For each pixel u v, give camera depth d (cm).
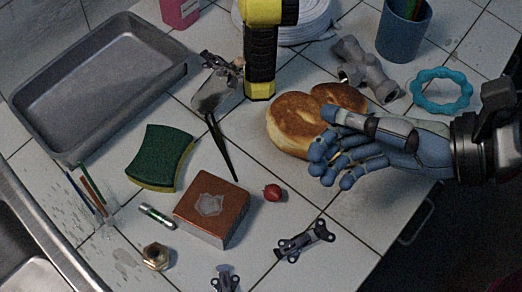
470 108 67.7
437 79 70.8
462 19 80.0
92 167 61.1
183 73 69.1
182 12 72.3
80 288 51.3
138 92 62.0
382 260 139.4
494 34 78.2
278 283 52.7
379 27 70.4
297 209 58.1
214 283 52.6
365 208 58.1
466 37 77.1
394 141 37.4
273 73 63.7
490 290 116.2
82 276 52.1
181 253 54.6
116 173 60.6
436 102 68.1
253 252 54.8
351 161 44.1
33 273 70.7
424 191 59.5
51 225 55.6
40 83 65.4
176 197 58.8
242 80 69.8
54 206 57.6
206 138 63.9
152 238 55.6
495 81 28.5
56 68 66.6
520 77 185.5
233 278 53.0
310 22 69.8
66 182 59.7
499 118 32.1
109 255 54.1
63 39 71.8
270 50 58.6
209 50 73.3
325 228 56.4
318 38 74.3
